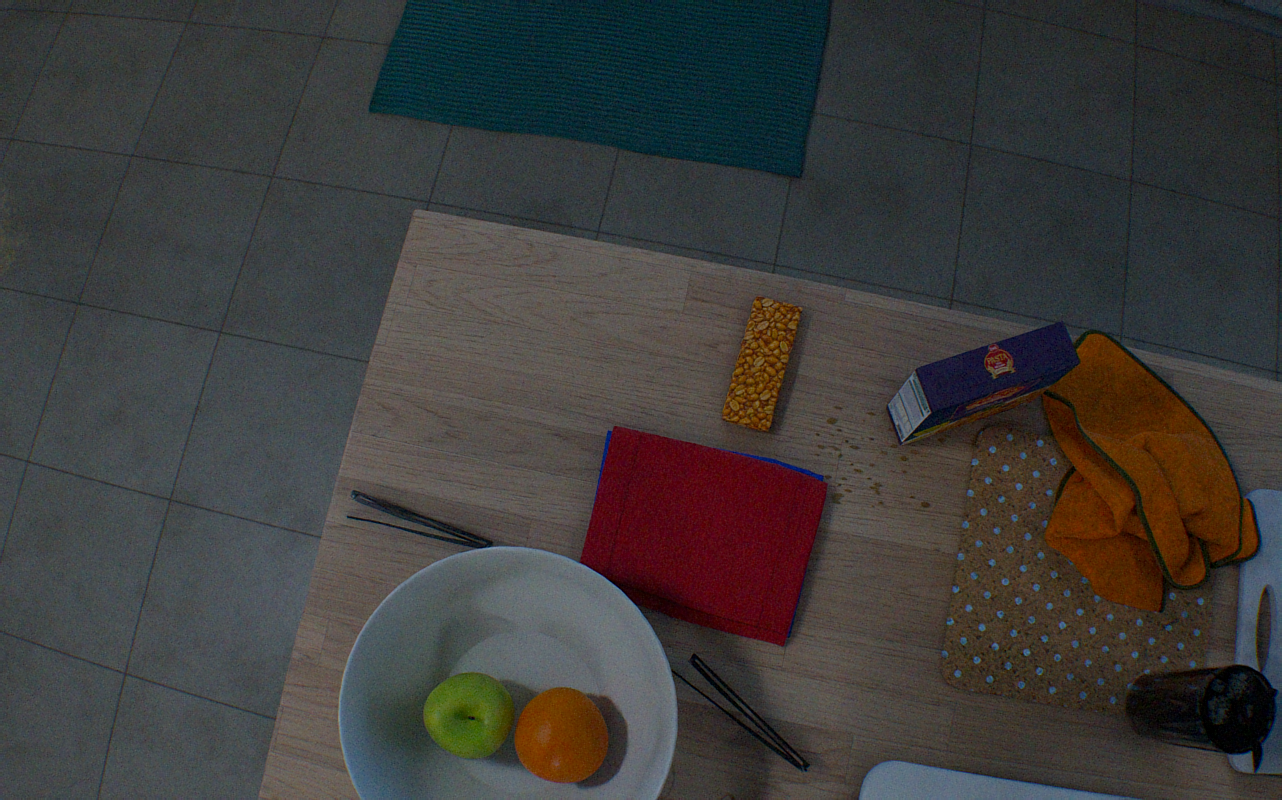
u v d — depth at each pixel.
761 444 0.940
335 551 0.926
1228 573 0.898
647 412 0.950
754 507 0.912
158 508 1.871
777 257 1.958
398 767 0.843
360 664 0.824
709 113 2.028
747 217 1.980
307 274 1.976
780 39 2.063
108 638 1.813
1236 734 0.718
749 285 0.977
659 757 0.809
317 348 1.939
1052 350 0.819
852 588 0.906
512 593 0.884
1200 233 1.951
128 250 2.003
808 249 1.961
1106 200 1.972
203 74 2.099
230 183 2.031
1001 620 0.891
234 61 2.104
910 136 2.014
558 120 2.029
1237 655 0.874
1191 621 0.884
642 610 0.907
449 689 0.832
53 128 2.084
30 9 2.171
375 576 0.920
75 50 2.133
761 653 0.895
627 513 0.914
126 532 1.861
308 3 2.133
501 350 0.968
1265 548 0.891
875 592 0.905
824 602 0.904
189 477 1.884
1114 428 0.932
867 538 0.917
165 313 1.966
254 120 2.065
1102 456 0.886
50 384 1.938
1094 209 1.968
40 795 1.741
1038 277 1.936
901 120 2.023
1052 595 0.895
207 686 1.789
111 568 1.845
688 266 0.983
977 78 2.044
